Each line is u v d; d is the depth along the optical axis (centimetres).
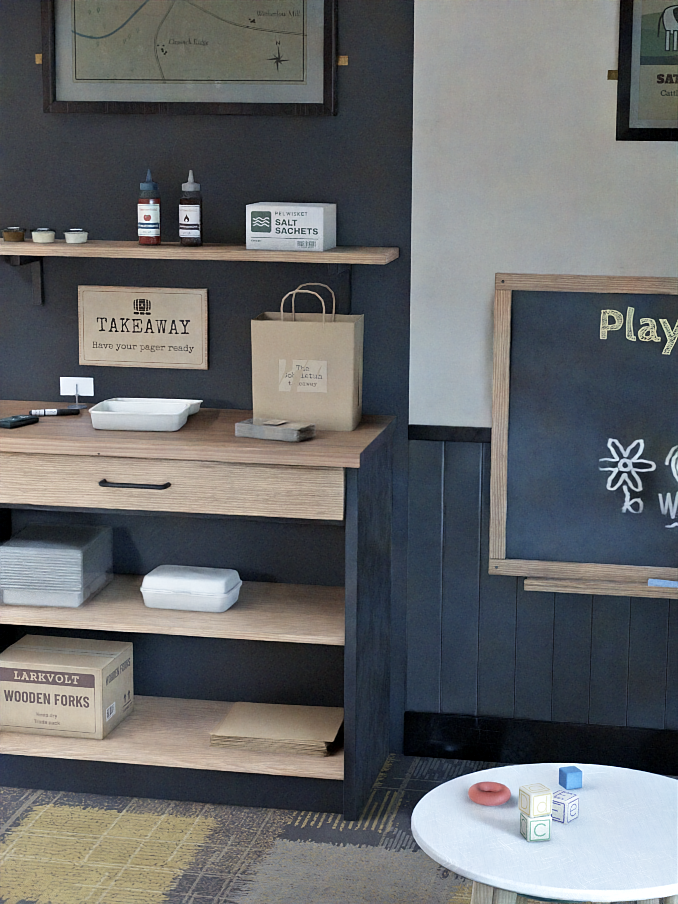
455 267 487.7
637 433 483.4
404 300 491.8
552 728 504.0
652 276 476.0
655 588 480.7
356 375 476.4
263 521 459.3
